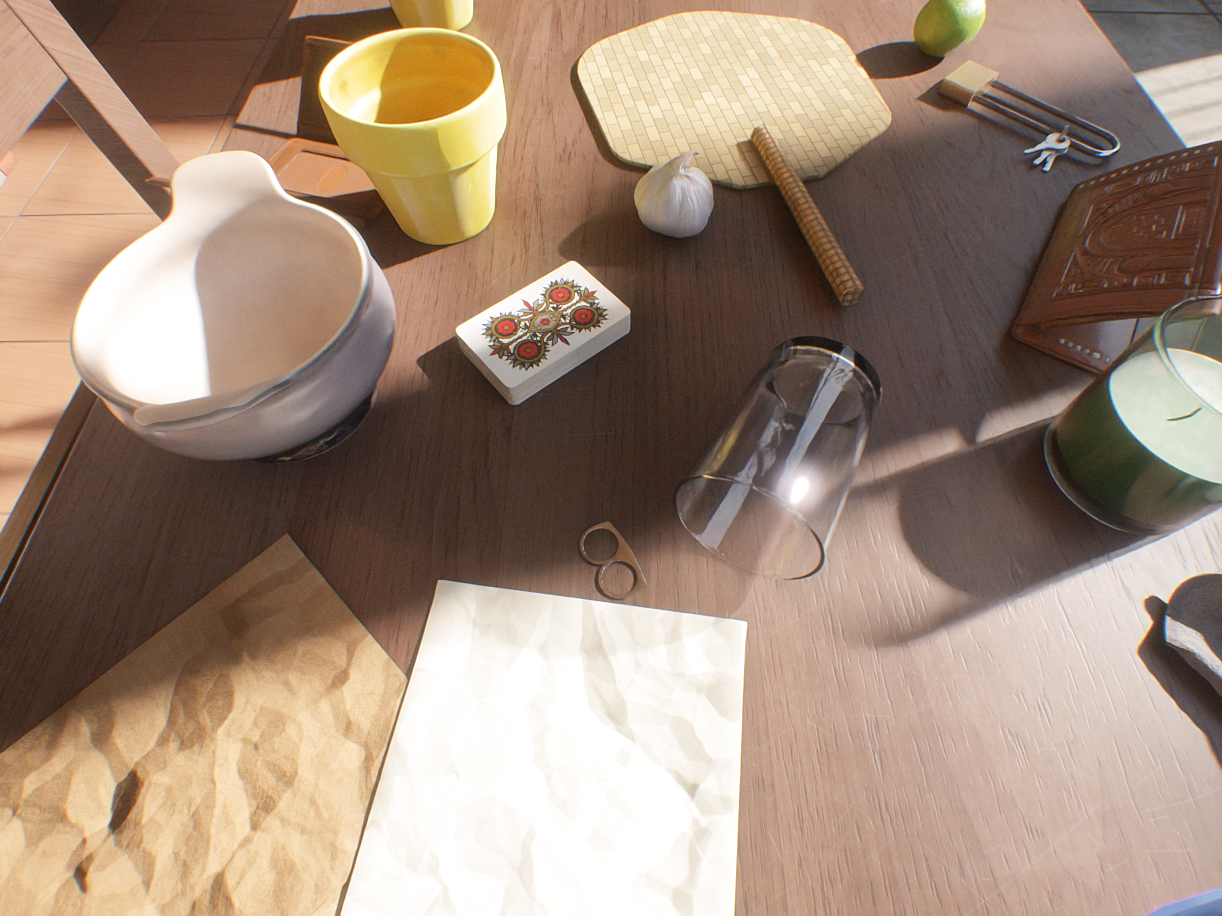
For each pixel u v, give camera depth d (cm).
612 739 27.5
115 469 34.4
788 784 26.6
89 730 27.7
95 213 157.4
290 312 36.8
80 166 167.0
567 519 32.8
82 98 44.5
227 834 25.5
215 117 177.0
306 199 44.7
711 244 42.7
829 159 46.4
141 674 28.9
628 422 35.7
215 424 27.3
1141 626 29.8
